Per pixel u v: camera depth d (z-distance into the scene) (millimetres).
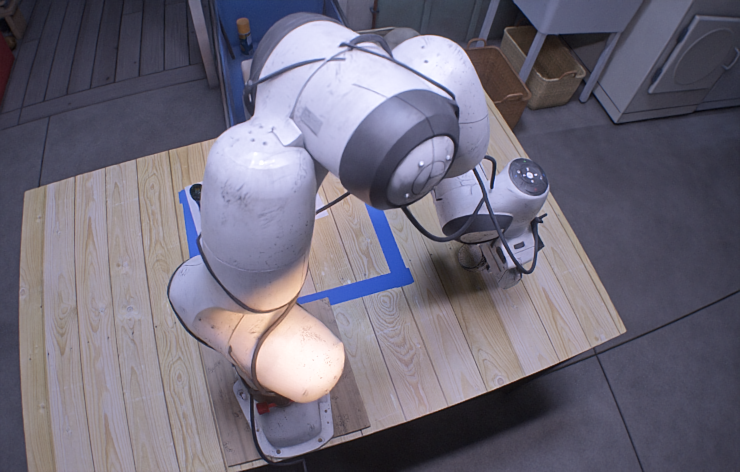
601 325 967
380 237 1060
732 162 2253
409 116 324
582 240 1943
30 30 2621
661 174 2164
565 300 996
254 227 381
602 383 1625
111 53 2471
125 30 2583
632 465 1463
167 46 2498
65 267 989
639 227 1991
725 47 1845
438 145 339
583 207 2032
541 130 2260
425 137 328
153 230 1048
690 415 1551
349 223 1076
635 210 2039
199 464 801
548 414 1568
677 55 1831
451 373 910
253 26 2054
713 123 2406
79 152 2092
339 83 347
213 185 372
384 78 344
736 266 1903
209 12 2675
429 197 1120
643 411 1566
